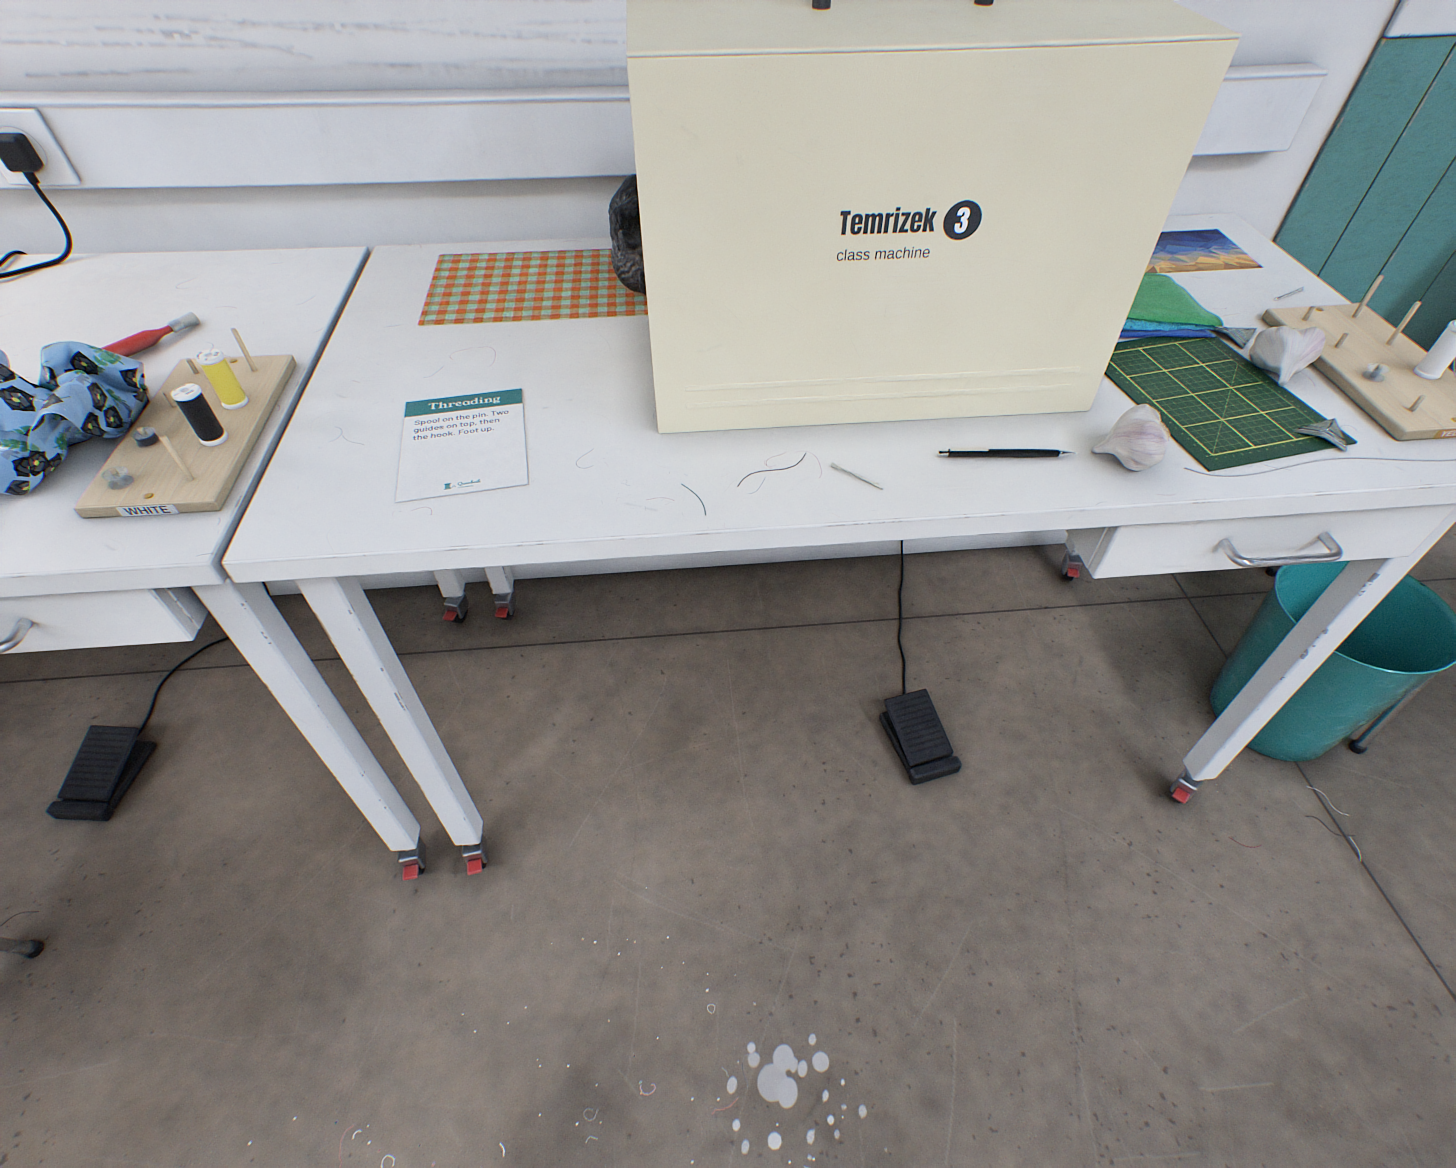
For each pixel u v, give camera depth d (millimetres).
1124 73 610
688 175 632
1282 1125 1040
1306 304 1009
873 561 1741
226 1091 1058
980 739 1434
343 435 813
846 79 593
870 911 1223
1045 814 1335
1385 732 1449
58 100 974
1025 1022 1118
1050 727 1452
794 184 646
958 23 623
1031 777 1382
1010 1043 1100
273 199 1109
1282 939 1198
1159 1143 1024
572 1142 1020
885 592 1678
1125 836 1308
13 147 976
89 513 720
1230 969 1169
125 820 1319
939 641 1589
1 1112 1044
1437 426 808
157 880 1250
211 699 1484
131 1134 1027
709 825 1319
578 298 1010
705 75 582
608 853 1285
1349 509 779
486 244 1119
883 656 1562
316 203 1118
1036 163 652
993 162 648
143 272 1052
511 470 773
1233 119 1119
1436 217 1294
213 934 1194
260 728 1441
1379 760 1409
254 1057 1084
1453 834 1316
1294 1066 1085
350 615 809
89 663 1540
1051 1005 1133
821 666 1545
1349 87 1143
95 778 1327
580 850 1288
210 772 1380
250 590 794
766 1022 1116
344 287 1030
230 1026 1110
